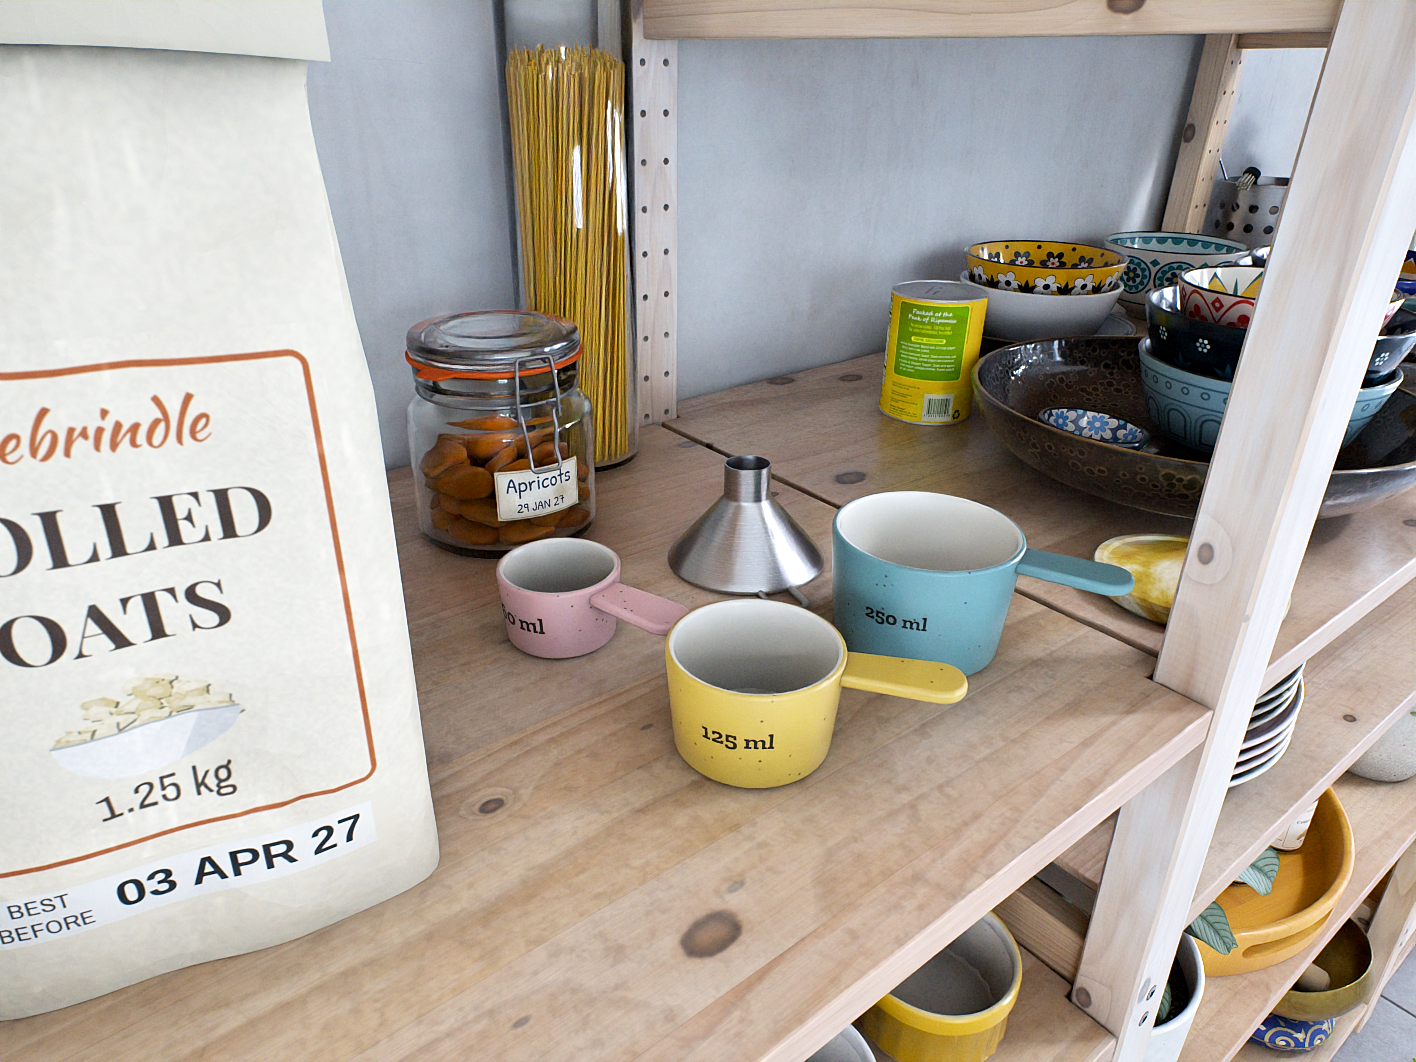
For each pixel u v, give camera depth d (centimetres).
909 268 98.5
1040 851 37.0
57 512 24.1
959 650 44.8
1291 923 83.3
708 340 85.0
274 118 25.2
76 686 25.7
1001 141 100.5
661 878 34.8
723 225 81.5
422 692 44.7
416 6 60.5
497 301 70.9
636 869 35.2
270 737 28.7
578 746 41.3
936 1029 49.7
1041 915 58.1
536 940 32.3
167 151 24.2
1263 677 47.4
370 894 33.0
